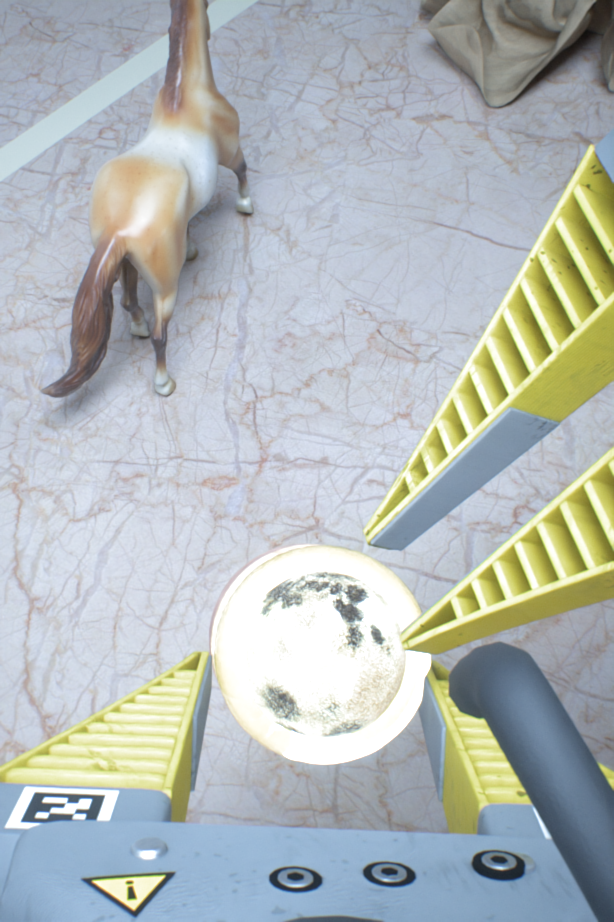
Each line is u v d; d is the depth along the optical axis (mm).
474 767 278
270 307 768
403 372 731
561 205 315
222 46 934
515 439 329
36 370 747
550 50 889
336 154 852
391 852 214
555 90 881
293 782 583
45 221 827
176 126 688
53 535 674
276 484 687
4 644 636
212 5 966
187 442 708
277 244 802
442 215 810
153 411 723
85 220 825
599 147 309
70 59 934
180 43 697
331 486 684
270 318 763
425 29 933
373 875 205
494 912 196
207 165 689
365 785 580
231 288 780
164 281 671
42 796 248
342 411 716
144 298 779
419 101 882
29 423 723
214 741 597
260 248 800
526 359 316
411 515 346
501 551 311
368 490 681
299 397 724
